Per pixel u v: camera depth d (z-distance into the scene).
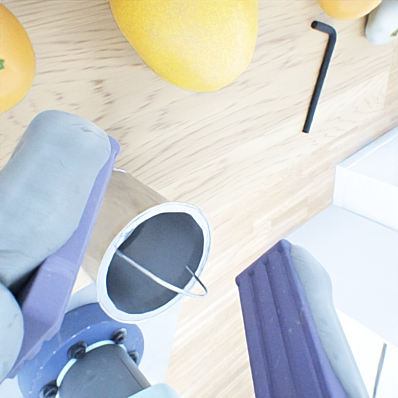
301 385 0.059
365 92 0.436
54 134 0.054
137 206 0.211
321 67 0.365
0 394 0.518
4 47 0.154
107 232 0.204
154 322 0.664
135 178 0.256
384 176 2.071
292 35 0.326
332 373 0.058
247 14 0.191
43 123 0.054
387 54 0.435
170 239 0.266
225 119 0.313
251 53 0.211
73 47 0.218
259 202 1.863
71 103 0.229
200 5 0.177
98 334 0.526
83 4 0.213
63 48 0.215
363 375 1.903
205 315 1.934
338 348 0.062
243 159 0.347
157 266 0.264
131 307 0.230
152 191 0.235
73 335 0.500
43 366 0.487
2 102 0.164
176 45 0.188
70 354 0.505
